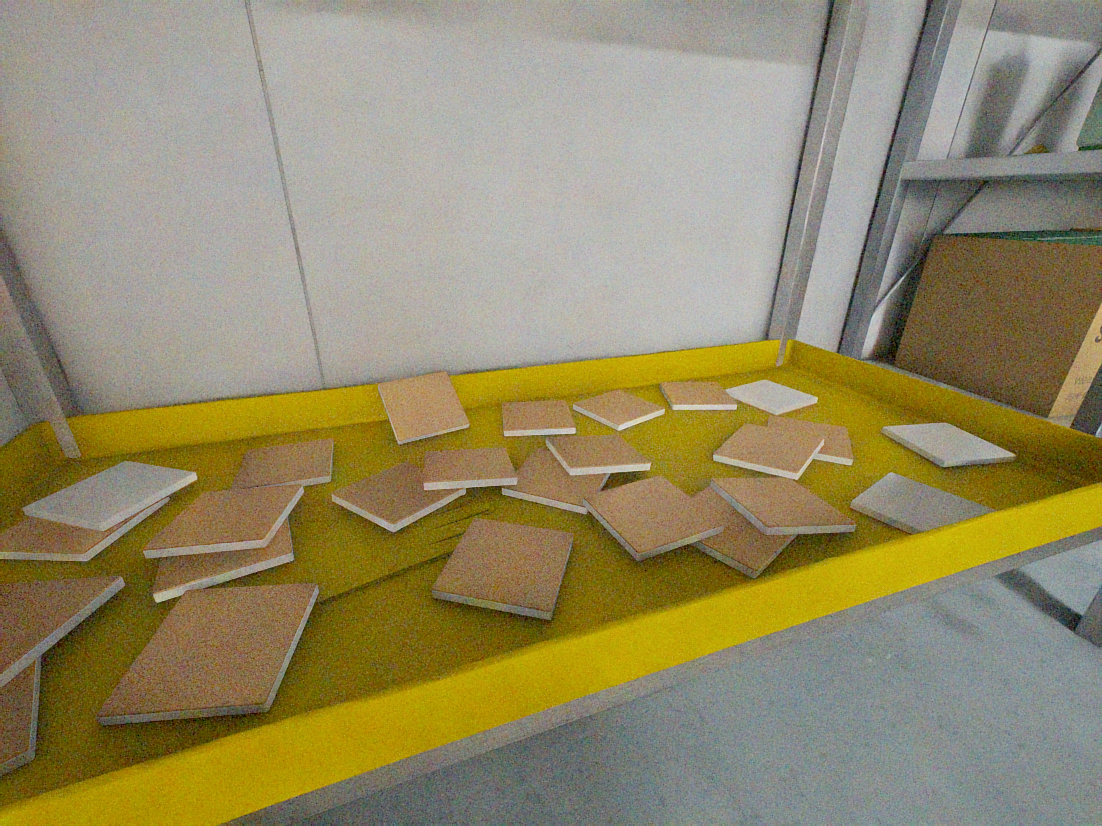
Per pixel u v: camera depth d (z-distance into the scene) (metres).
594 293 0.829
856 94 0.852
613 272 0.826
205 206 0.610
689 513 0.492
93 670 0.355
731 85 0.773
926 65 0.841
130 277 0.613
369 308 0.718
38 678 0.345
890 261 1.025
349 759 0.285
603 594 0.421
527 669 0.308
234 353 0.682
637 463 0.582
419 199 0.686
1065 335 0.786
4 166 0.541
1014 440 0.645
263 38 0.570
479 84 0.658
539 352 0.836
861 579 0.401
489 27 0.638
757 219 0.880
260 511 0.489
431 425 0.685
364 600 0.414
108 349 0.633
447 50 0.632
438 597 0.408
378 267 0.701
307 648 0.371
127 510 0.496
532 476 0.575
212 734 0.313
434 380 0.731
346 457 0.635
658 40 0.712
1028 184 1.073
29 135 0.539
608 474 0.588
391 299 0.723
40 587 0.410
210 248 0.628
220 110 0.581
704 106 0.771
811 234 0.879
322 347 0.717
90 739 0.311
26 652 0.343
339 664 0.358
